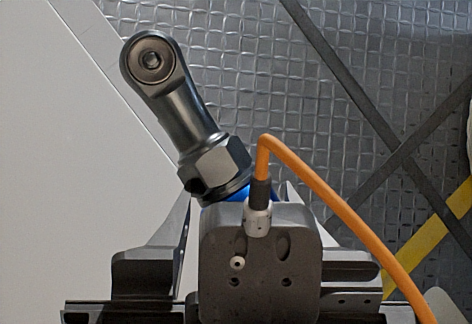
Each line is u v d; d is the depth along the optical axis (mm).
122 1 1614
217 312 367
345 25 1782
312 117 1759
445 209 1875
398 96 1830
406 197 1842
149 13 1633
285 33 1734
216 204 375
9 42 758
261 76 1717
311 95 1757
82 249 784
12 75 759
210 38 1678
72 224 780
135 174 800
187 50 1661
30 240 767
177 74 505
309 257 360
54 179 774
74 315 446
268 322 369
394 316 451
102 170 789
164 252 439
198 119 505
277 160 1733
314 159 1762
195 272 823
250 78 1709
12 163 760
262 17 1716
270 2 1721
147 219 805
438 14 1862
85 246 785
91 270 787
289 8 1734
